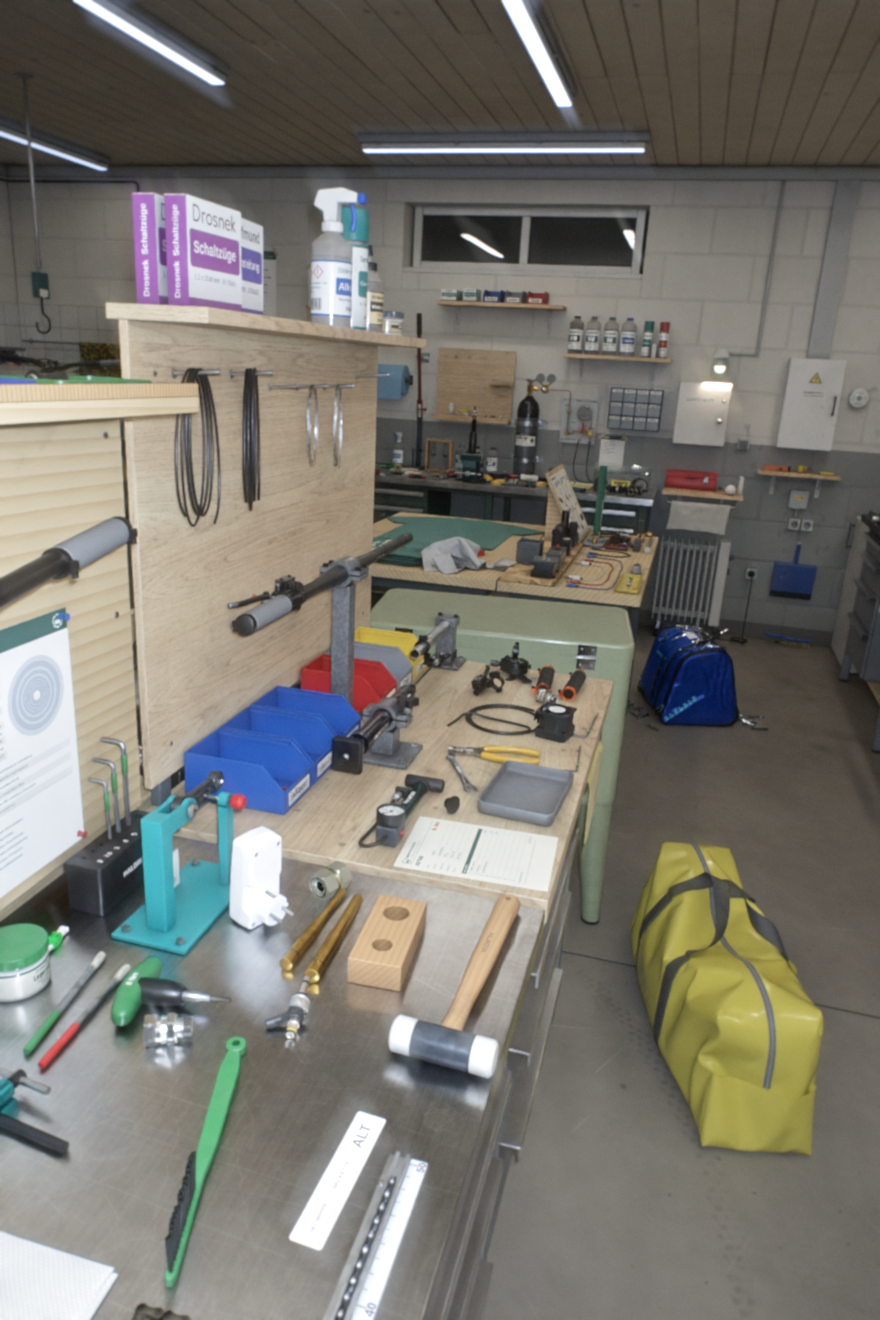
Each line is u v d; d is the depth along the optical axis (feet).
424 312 18.849
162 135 16.705
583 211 17.858
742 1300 5.256
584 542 12.505
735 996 6.187
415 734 5.459
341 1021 3.055
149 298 3.631
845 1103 6.747
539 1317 5.098
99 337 20.992
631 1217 5.736
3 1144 2.515
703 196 16.870
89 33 11.494
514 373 18.609
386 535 12.334
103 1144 2.533
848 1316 5.199
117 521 3.110
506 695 6.199
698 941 7.142
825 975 8.203
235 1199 2.390
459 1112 2.710
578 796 4.779
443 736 5.453
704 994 6.414
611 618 8.692
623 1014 7.555
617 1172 6.054
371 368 6.285
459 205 18.352
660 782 11.930
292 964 3.294
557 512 12.431
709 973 6.511
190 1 10.237
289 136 16.242
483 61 11.687
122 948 3.364
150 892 3.398
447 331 18.835
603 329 18.008
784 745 13.387
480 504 19.718
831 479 17.276
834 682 16.380
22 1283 2.123
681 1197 5.896
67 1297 2.098
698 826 10.811
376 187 18.387
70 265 20.669
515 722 5.686
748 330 17.317
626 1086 6.791
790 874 9.865
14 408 2.525
